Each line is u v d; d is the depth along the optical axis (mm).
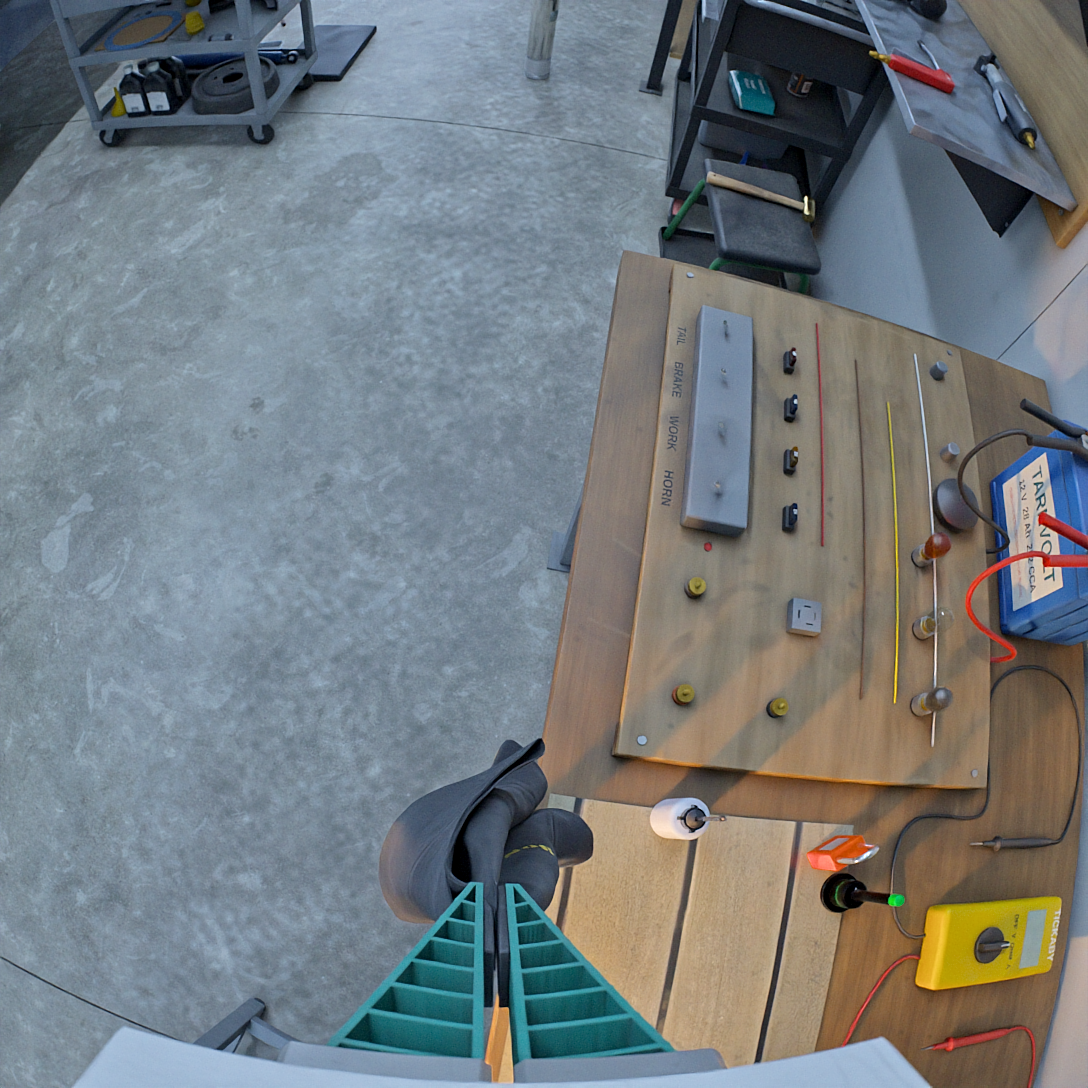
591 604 674
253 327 1799
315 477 1659
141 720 1401
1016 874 606
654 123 2299
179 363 1738
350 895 1329
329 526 1619
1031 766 654
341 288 1872
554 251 1993
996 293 1029
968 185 921
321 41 2320
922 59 848
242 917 1276
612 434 743
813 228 2067
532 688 1536
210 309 1810
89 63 1632
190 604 1513
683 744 610
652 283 827
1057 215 816
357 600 1564
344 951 1280
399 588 1585
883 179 1537
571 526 1464
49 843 1256
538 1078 75
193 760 1388
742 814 614
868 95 1465
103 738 1372
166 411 1682
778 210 1592
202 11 1757
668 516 689
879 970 563
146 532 1561
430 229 1982
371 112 2187
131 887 1258
